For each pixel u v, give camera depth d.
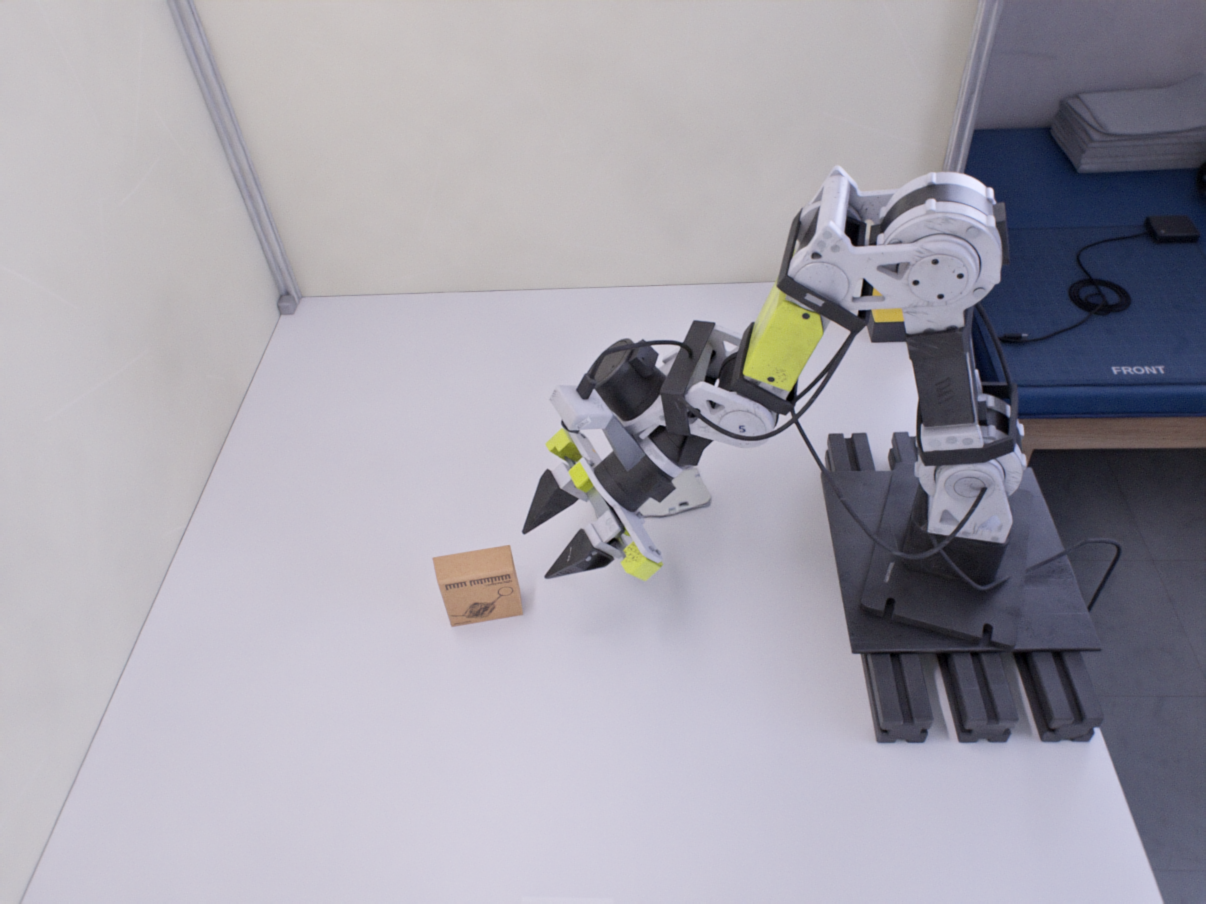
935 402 0.684
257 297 1.159
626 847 0.721
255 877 0.720
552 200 1.140
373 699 0.823
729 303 1.192
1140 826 1.509
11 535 0.717
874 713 0.772
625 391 0.762
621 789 0.753
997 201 1.902
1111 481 2.019
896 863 0.701
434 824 0.742
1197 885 1.443
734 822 0.730
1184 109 1.930
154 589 0.913
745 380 0.713
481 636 0.862
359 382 1.124
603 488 0.806
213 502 0.999
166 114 0.955
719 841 0.720
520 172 1.113
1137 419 1.574
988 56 0.983
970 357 0.679
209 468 1.028
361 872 0.719
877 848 0.710
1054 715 0.734
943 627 0.778
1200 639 1.740
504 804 0.750
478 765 0.774
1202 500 1.969
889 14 0.973
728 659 0.831
